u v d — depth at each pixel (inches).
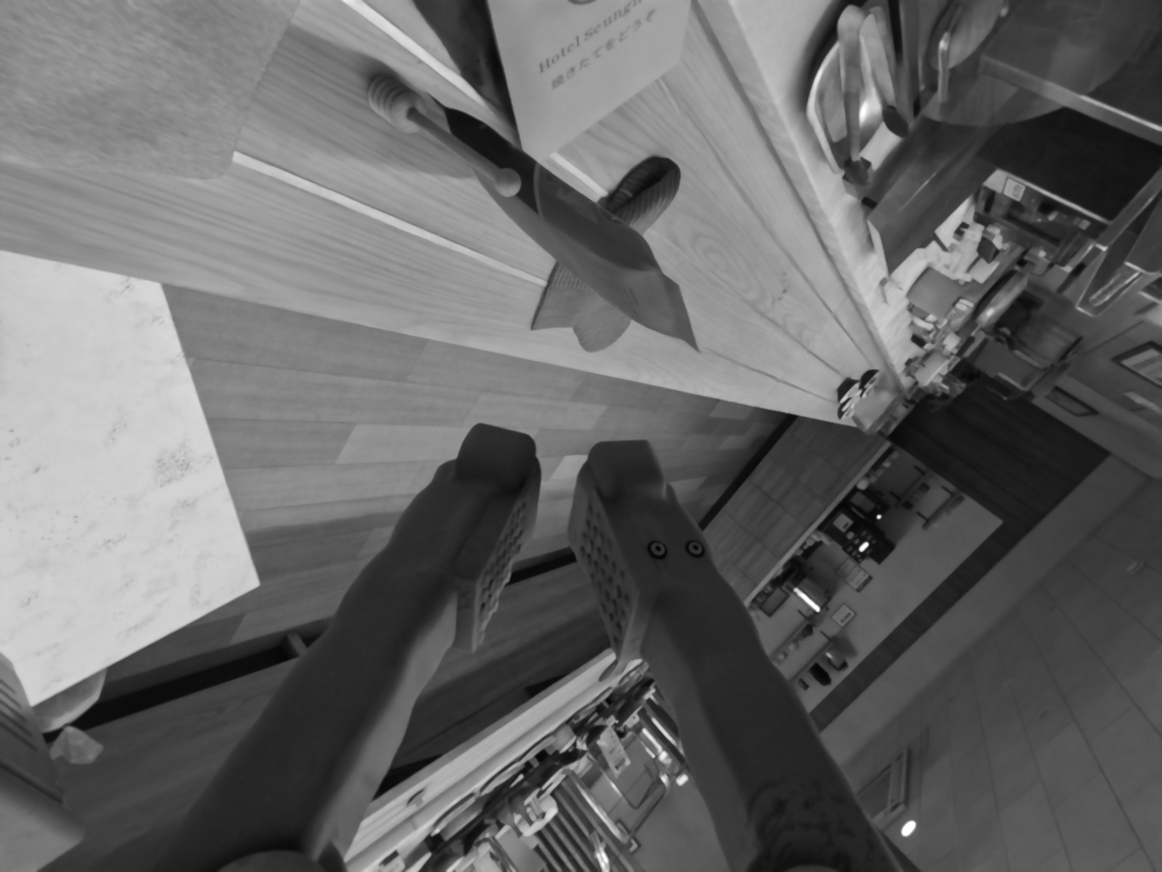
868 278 44.37
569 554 154.38
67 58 8.94
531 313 21.52
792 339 48.08
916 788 170.74
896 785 180.14
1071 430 212.98
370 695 3.47
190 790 62.90
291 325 52.90
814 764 3.52
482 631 4.72
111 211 10.77
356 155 13.26
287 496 66.65
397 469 77.89
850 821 3.28
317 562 78.76
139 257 11.56
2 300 13.87
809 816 3.27
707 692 3.86
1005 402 222.55
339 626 3.85
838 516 233.79
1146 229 25.81
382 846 69.19
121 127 9.79
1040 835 110.59
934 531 232.55
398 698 3.61
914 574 235.56
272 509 66.31
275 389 56.14
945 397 169.55
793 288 40.18
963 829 133.86
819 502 228.79
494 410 85.09
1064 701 139.84
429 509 4.78
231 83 10.68
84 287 14.85
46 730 55.82
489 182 13.06
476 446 5.02
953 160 34.90
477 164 11.38
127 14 9.13
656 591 4.39
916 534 235.50
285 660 84.09
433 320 18.27
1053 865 101.88
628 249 10.98
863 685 243.81
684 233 25.44
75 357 15.74
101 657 23.31
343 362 59.83
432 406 74.50
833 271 44.08
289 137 12.06
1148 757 102.75
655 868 285.80
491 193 13.73
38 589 19.42
